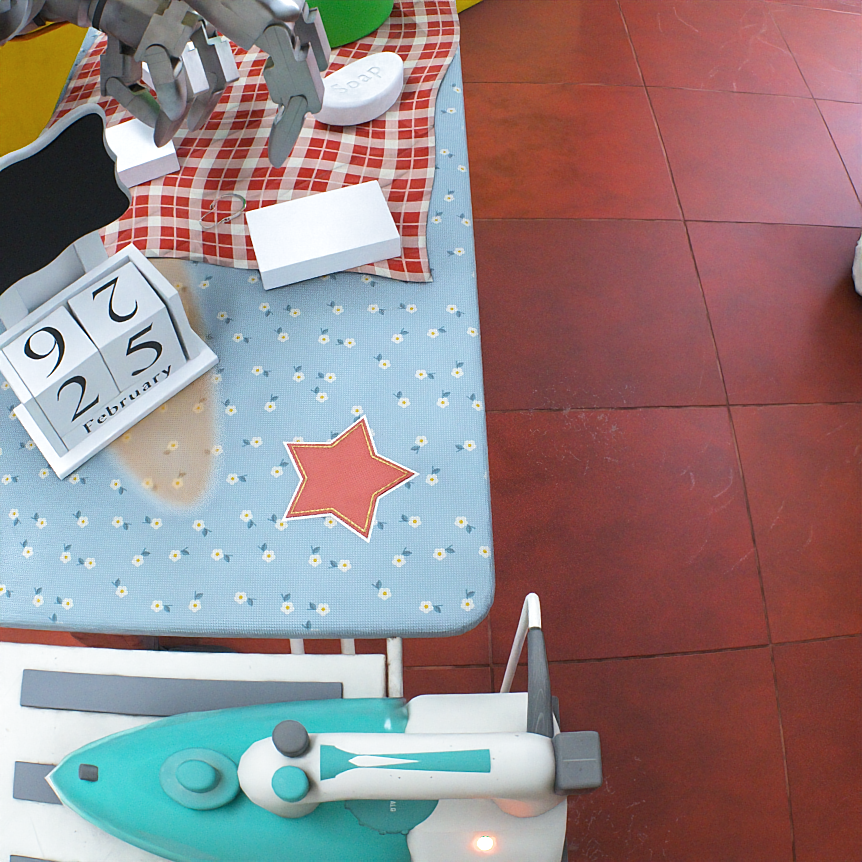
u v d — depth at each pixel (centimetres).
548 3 226.0
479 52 213.5
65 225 51.1
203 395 60.2
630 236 181.6
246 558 54.2
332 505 55.9
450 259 66.2
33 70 155.5
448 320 63.3
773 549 146.1
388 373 61.1
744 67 213.7
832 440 157.0
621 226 183.0
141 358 56.5
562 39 217.1
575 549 146.7
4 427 58.8
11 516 55.3
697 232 182.6
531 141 196.1
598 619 140.4
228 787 39.9
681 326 169.9
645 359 165.9
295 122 51.4
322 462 57.5
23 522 55.1
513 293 173.6
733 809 123.5
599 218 184.1
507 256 178.4
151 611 52.3
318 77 51.2
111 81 66.1
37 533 54.7
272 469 57.3
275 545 54.7
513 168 191.4
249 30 46.6
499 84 206.7
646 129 199.1
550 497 151.5
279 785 33.9
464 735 36.4
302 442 58.3
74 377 53.0
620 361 165.7
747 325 170.2
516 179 189.7
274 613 52.4
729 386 163.0
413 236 67.2
